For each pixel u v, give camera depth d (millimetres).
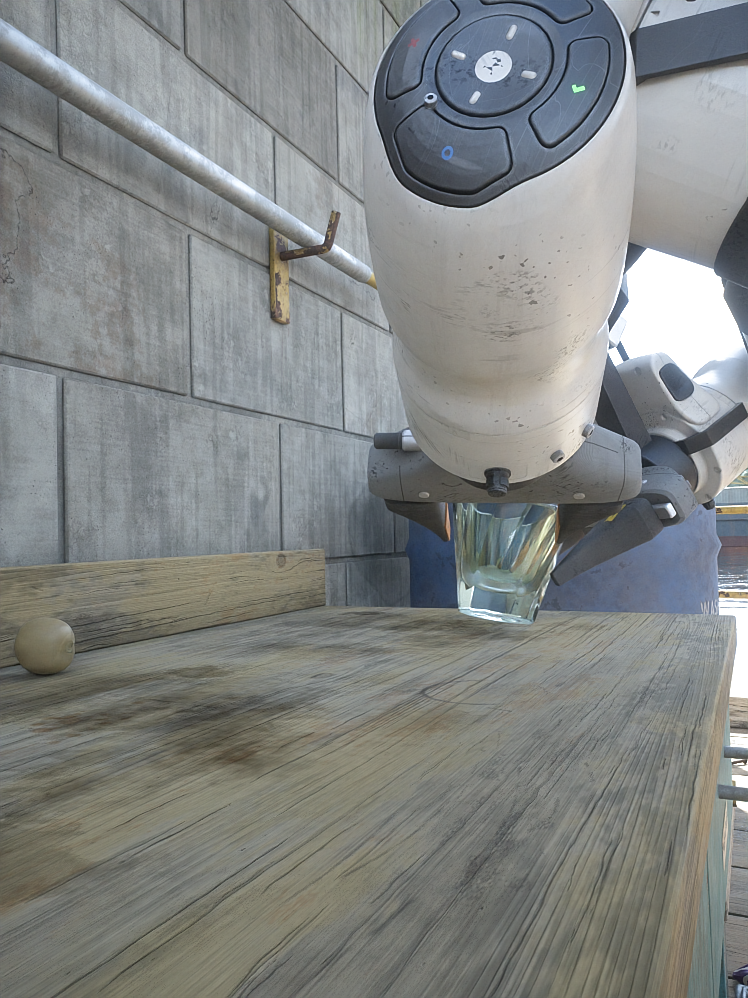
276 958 225
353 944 232
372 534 1599
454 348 276
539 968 218
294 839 311
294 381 1345
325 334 1450
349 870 282
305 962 223
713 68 262
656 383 635
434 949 228
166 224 1062
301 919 247
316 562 1277
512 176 220
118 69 992
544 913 248
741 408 644
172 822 333
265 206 1153
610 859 287
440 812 337
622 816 329
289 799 358
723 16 258
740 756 848
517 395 305
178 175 1089
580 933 236
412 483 437
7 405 825
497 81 224
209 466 1126
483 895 261
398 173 232
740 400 652
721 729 567
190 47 1123
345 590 1497
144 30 1039
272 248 1285
